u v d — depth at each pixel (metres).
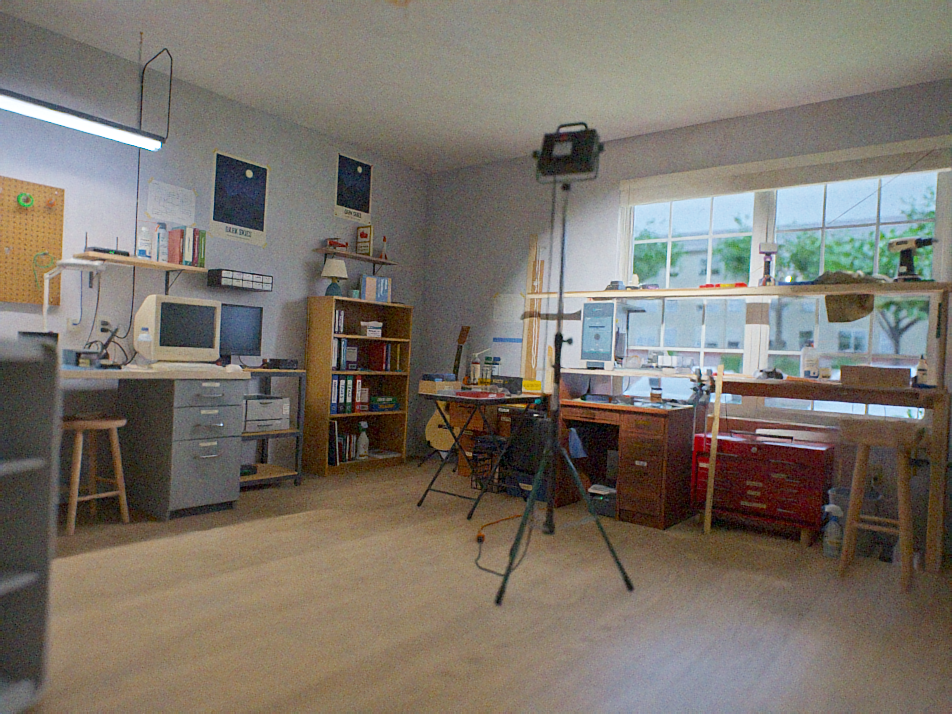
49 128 3.268
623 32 2.997
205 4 2.931
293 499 3.706
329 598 2.266
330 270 4.485
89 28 3.213
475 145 4.714
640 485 3.483
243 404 3.765
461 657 1.873
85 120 3.001
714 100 3.712
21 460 1.506
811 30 2.899
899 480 2.678
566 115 4.049
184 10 2.993
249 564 2.576
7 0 2.981
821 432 3.600
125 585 2.293
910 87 3.392
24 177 3.192
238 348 3.992
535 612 2.231
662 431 3.417
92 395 3.483
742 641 2.077
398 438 5.042
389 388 5.117
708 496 3.406
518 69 3.436
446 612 2.193
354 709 1.575
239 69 3.607
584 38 3.071
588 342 3.931
